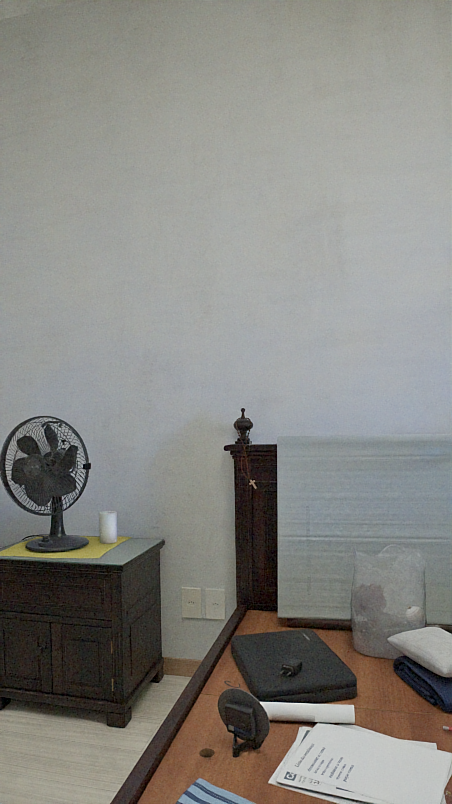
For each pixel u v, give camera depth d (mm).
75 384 2276
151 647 1999
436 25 1978
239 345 2117
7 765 1530
